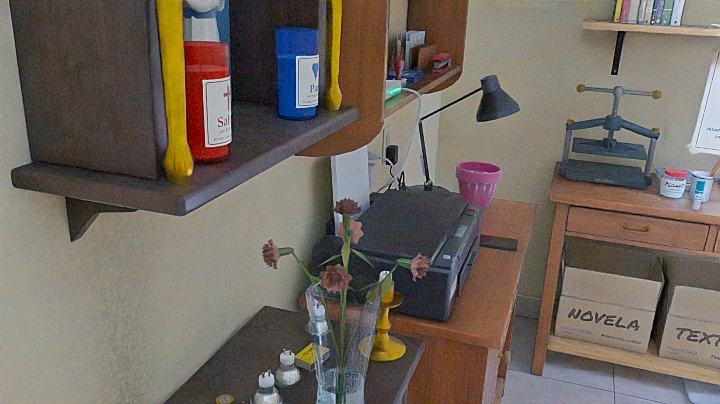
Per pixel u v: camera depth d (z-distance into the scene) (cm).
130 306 88.0
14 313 68.9
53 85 63.7
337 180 142.2
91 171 65.3
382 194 167.0
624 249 251.1
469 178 195.8
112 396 87.1
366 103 124.1
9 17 63.0
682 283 246.9
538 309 282.4
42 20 61.7
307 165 140.9
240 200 113.8
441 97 268.8
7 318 68.1
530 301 282.6
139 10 57.7
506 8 249.5
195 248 101.8
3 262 66.6
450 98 267.7
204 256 104.8
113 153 63.7
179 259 97.9
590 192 221.3
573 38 244.7
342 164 144.6
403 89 147.4
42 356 73.7
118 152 63.5
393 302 107.5
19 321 69.8
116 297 84.9
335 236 143.2
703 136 239.7
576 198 216.2
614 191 223.3
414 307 133.4
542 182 265.4
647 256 248.8
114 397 87.6
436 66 178.5
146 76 59.7
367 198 162.9
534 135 260.7
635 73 241.1
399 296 109.4
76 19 60.3
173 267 96.7
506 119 262.5
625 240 217.5
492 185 197.8
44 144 66.4
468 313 137.5
